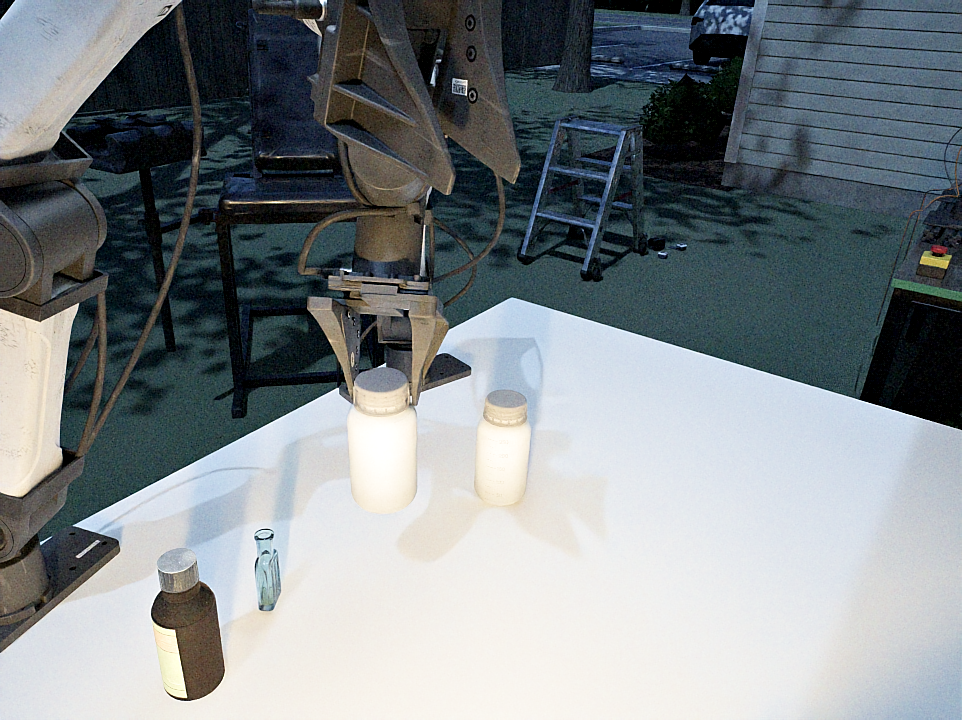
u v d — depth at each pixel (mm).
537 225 4345
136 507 863
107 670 666
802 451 1028
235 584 762
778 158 6005
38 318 544
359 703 646
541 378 1182
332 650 694
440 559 807
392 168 562
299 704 643
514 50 13250
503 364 1219
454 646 704
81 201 569
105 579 762
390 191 566
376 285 599
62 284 578
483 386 1151
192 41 8405
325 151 2903
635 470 970
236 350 2816
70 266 583
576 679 677
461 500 899
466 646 705
